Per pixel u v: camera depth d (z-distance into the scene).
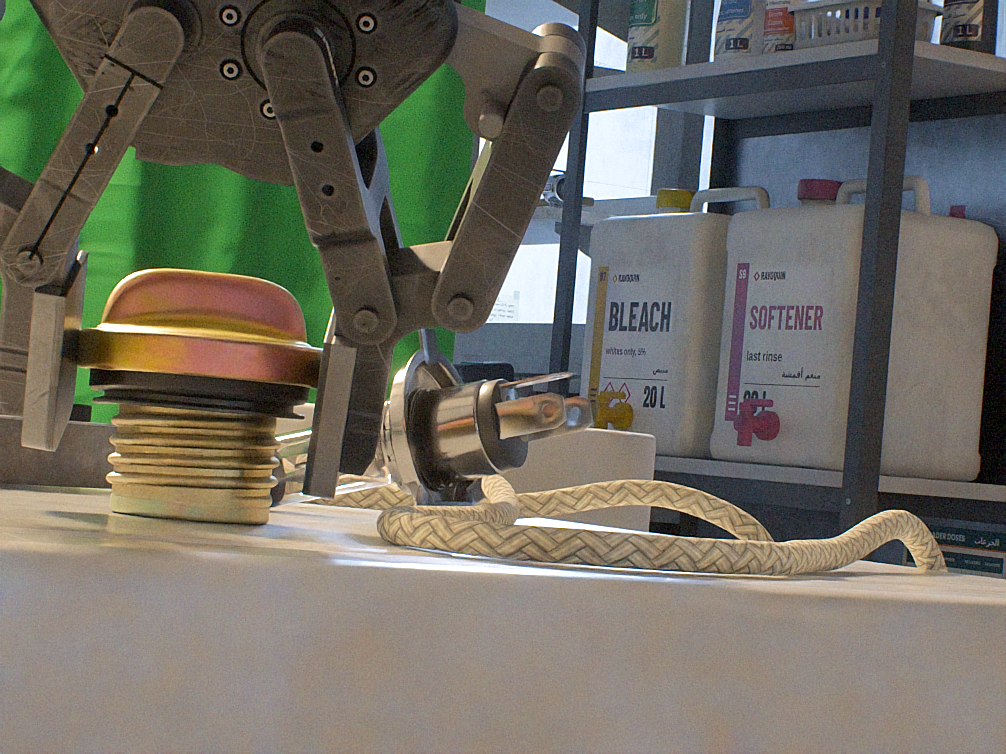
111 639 0.413
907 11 3.233
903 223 3.309
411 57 0.501
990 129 3.488
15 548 0.408
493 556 0.491
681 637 0.467
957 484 3.295
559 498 0.695
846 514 3.227
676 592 0.468
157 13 0.491
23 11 2.151
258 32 0.501
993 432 3.433
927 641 0.495
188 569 0.421
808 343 3.339
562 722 0.455
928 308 3.335
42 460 0.664
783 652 0.478
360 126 0.509
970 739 0.501
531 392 4.258
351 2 0.497
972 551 3.448
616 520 1.180
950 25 3.380
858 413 3.224
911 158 3.624
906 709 0.493
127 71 0.497
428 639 0.441
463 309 0.522
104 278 2.187
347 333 0.528
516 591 0.451
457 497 0.644
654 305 3.648
